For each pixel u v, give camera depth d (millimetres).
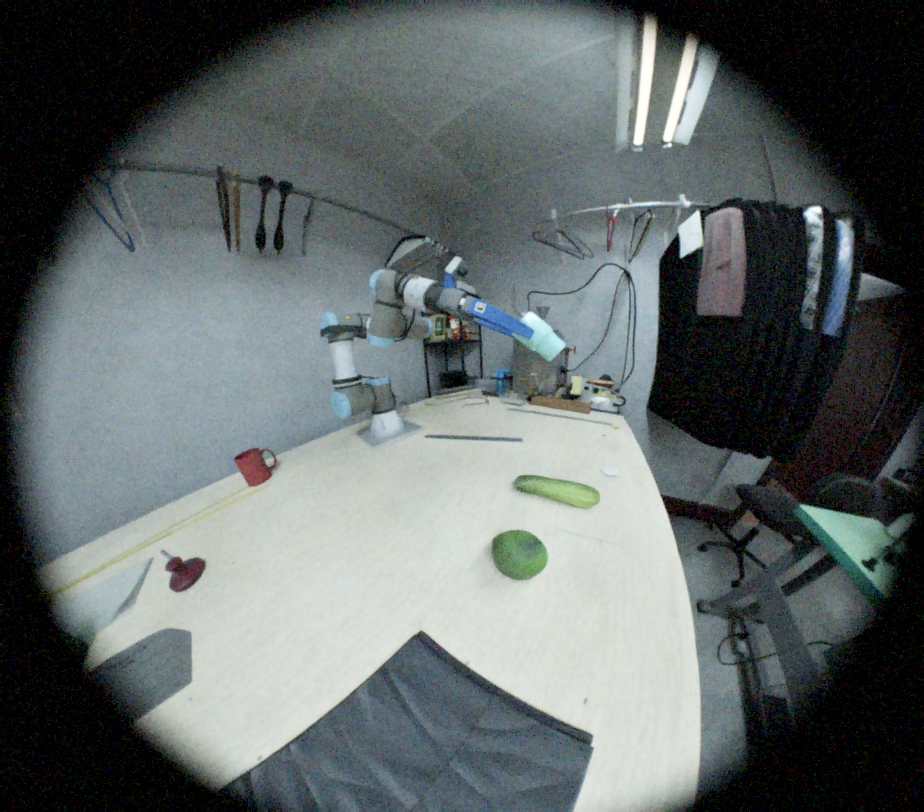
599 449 457
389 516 292
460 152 470
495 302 1210
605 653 75
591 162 373
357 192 554
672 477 836
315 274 632
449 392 1045
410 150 421
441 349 1609
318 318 737
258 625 76
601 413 739
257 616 85
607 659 69
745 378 238
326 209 495
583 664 72
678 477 807
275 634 76
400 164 514
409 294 260
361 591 159
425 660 89
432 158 503
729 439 332
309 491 336
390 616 135
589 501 255
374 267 884
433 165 560
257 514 240
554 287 936
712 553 475
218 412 432
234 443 504
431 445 552
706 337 350
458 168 600
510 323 235
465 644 110
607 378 931
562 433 575
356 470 428
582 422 654
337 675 63
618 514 244
